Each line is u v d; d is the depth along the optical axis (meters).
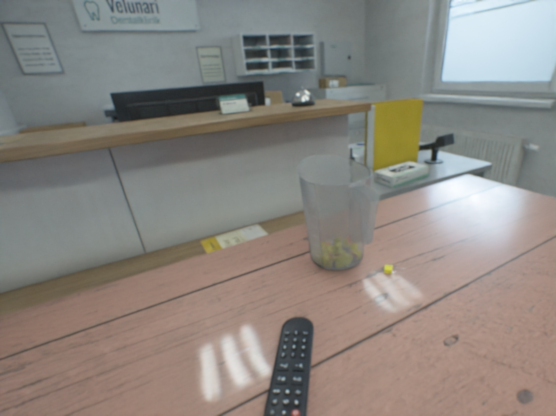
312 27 3.167
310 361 0.427
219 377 0.432
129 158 0.855
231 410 0.387
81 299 0.607
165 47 2.634
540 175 2.238
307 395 0.382
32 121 2.400
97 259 0.913
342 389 0.405
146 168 0.886
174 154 0.908
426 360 0.438
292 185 1.143
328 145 1.153
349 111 1.015
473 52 2.564
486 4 2.378
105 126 0.888
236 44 2.748
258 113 0.927
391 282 0.602
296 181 1.145
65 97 2.441
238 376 0.432
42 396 0.420
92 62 2.441
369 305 0.548
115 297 0.607
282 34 2.773
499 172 2.407
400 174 1.284
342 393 0.400
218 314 0.548
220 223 1.062
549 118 2.094
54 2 2.218
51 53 2.304
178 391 0.415
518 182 2.391
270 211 1.139
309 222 0.616
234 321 0.530
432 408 0.376
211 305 0.571
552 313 0.504
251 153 1.022
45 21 2.232
